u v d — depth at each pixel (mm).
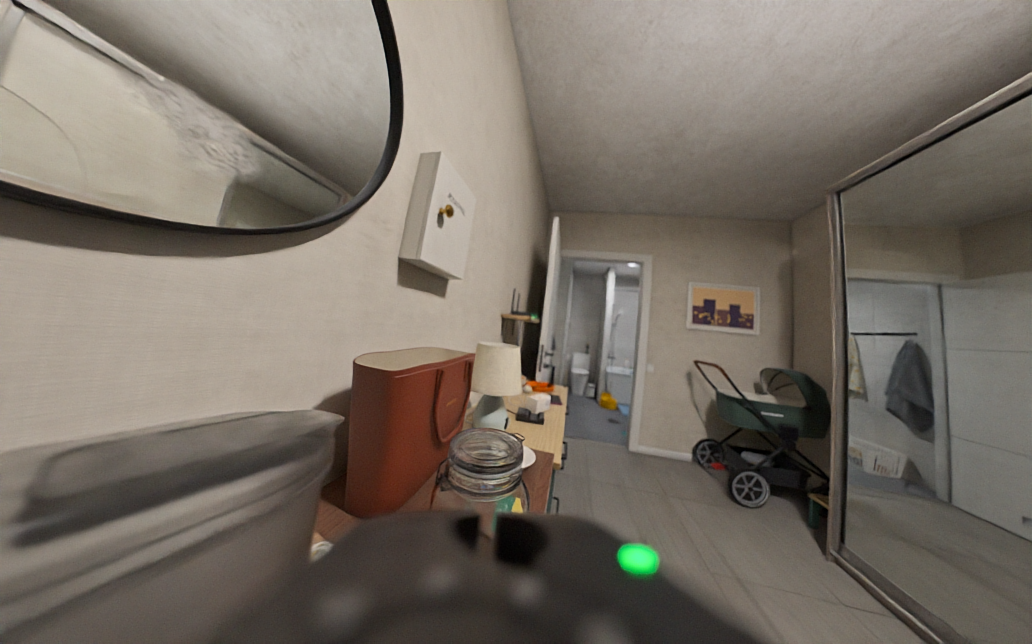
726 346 2275
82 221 166
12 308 143
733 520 1439
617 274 4795
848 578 1069
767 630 838
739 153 1589
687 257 2464
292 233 318
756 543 1263
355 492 327
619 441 2542
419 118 542
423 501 376
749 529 1368
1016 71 890
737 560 1146
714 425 2207
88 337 173
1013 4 725
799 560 1162
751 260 2319
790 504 1633
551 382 1547
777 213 2198
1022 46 817
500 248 1237
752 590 993
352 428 337
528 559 60
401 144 499
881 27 847
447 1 580
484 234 1014
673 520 1411
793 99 1175
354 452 333
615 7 936
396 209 511
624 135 1607
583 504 1500
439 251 589
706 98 1257
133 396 196
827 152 1449
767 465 1818
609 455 2206
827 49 947
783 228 2286
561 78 1273
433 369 396
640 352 2441
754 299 2260
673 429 2284
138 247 193
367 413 332
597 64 1174
